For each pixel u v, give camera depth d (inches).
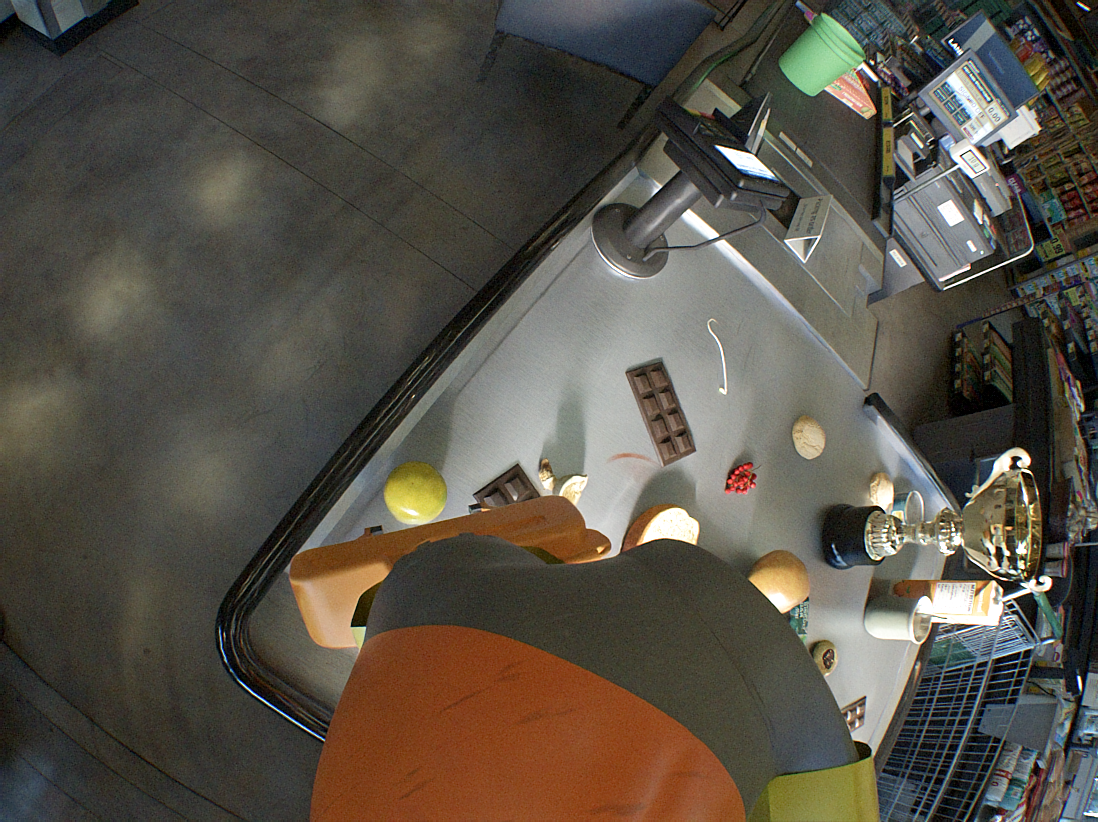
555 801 3.02
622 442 23.57
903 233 55.60
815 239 30.30
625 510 22.92
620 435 23.60
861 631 27.69
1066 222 131.81
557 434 22.46
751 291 29.21
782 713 4.25
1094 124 72.39
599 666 4.08
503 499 20.72
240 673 14.68
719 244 29.07
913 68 52.45
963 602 23.13
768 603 4.89
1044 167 152.48
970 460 68.29
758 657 4.45
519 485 21.05
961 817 32.44
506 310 22.60
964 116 43.59
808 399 29.24
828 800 3.92
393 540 12.33
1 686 29.23
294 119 55.10
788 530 26.49
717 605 4.89
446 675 4.16
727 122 19.31
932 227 52.02
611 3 49.76
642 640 4.41
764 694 4.27
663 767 3.35
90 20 41.75
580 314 24.18
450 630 4.80
